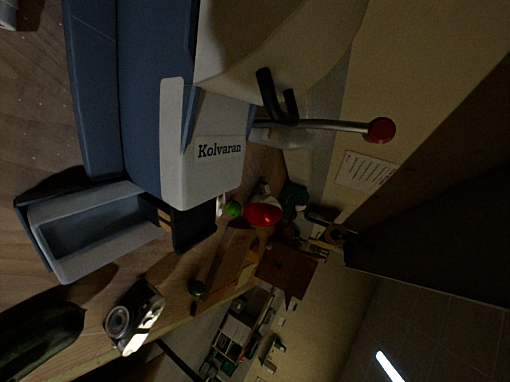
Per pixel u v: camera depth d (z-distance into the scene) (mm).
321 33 78
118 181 169
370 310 3241
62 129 129
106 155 150
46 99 112
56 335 130
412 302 2121
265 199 495
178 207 135
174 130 112
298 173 767
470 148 309
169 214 177
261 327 3885
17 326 118
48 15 94
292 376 3347
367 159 545
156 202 194
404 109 324
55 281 154
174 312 390
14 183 110
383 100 333
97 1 98
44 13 91
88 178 146
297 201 848
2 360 99
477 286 262
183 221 178
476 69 196
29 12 85
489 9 140
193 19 86
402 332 2039
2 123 95
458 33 175
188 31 87
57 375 171
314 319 3682
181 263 361
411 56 232
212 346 3886
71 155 142
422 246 489
